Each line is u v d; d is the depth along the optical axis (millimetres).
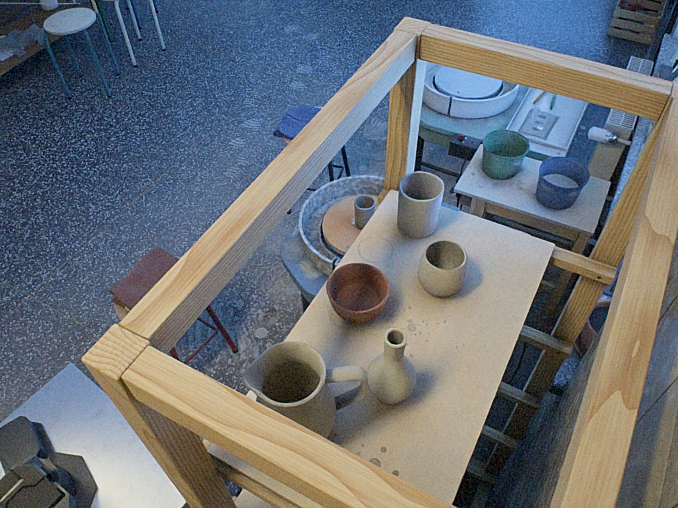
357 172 2995
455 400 816
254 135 3227
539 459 1285
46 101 3508
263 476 753
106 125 3323
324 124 724
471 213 2194
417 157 2732
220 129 3271
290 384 797
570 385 1275
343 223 1998
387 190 1132
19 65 3809
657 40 2976
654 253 569
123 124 3325
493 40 847
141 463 1233
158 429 588
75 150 3178
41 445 1234
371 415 805
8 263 2640
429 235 1028
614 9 4093
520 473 1557
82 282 2553
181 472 675
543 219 2038
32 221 2817
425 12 4115
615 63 3614
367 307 905
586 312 1102
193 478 711
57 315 2437
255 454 450
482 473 1815
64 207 2877
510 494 1589
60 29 3174
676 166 653
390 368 745
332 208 2049
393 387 758
